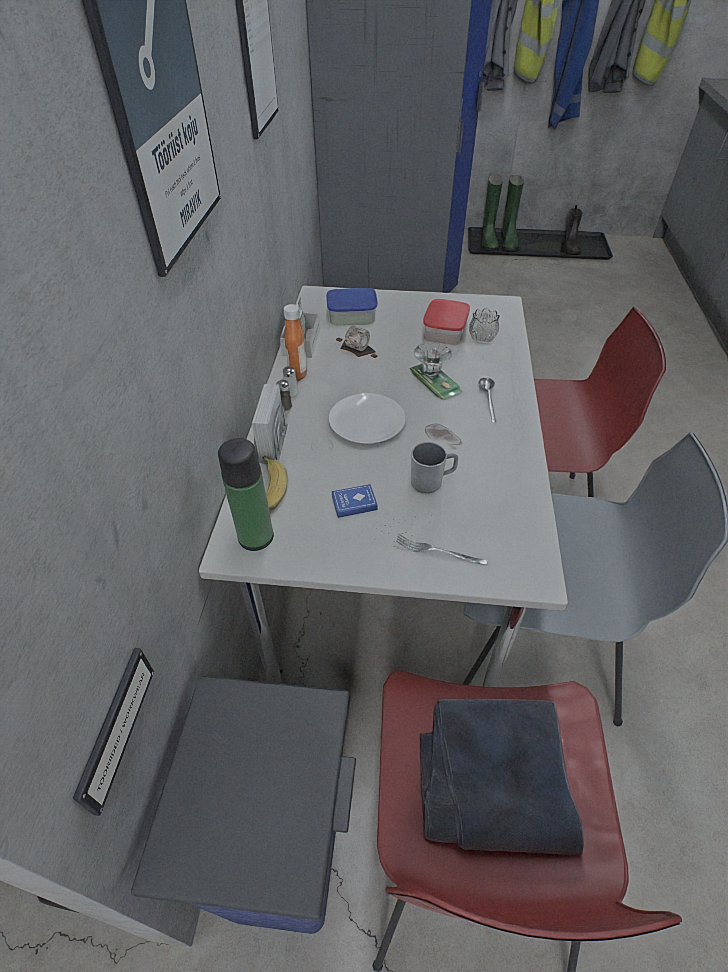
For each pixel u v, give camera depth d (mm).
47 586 698
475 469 1397
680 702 1742
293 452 1440
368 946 1352
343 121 1992
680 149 3548
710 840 1496
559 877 1059
